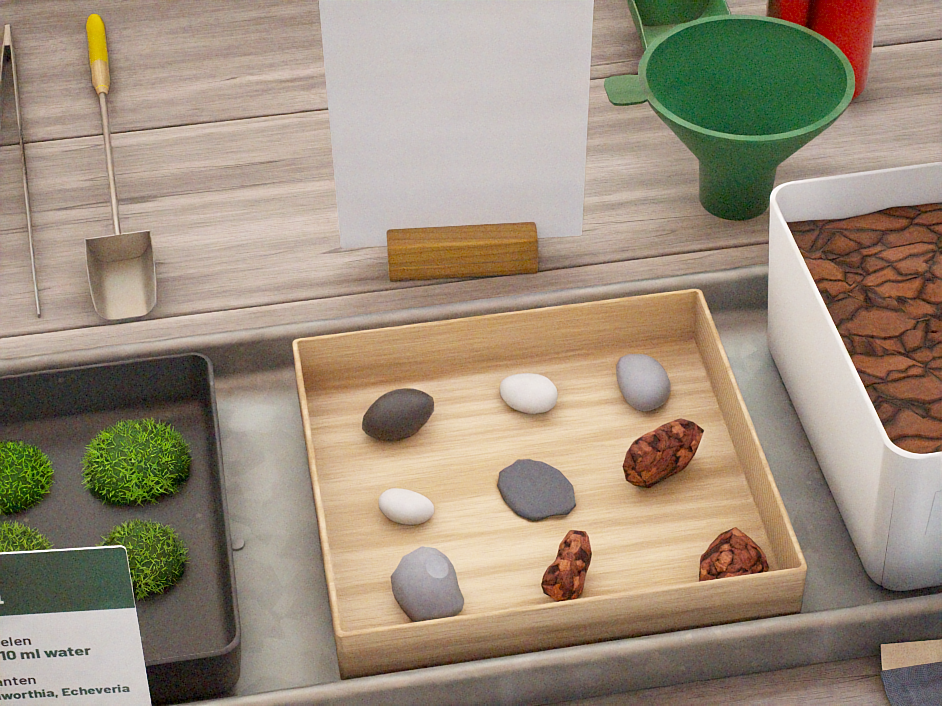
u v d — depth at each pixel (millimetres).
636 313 1148
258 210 1274
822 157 1305
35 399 1112
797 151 1310
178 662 958
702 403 1129
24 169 1292
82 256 1244
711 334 1122
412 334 1130
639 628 1000
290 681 996
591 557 1047
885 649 995
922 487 966
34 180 1300
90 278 1201
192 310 1206
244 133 1334
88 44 1397
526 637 990
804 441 1111
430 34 1097
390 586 1034
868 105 1345
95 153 1320
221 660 963
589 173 1296
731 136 1167
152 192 1289
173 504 1079
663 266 1228
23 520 1072
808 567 1045
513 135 1161
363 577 1039
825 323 1025
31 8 1446
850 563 1046
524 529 1062
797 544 1003
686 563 1043
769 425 1121
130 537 1040
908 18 1420
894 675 991
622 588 1031
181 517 1072
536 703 982
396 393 1105
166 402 1128
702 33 1258
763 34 1259
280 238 1253
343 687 955
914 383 1020
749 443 1067
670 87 1245
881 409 1008
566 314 1139
